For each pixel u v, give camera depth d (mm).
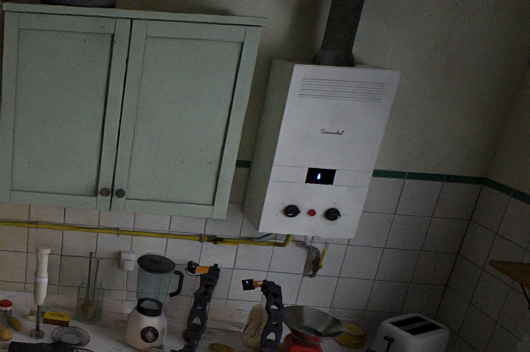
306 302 2516
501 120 2194
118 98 1969
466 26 2087
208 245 2455
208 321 2546
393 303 2487
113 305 2569
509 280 2110
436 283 2440
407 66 2150
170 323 2511
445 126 2217
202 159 2031
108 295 2575
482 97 2170
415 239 2378
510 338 2087
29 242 2511
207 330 2468
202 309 2126
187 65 1922
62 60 1946
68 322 2427
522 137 2111
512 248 2108
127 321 2332
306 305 2522
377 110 1981
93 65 1944
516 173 2126
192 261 2336
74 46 1927
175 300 2559
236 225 2414
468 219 2333
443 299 2453
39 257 2206
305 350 2080
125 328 2451
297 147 2046
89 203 2112
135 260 2506
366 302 2495
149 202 2094
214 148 2014
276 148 2053
